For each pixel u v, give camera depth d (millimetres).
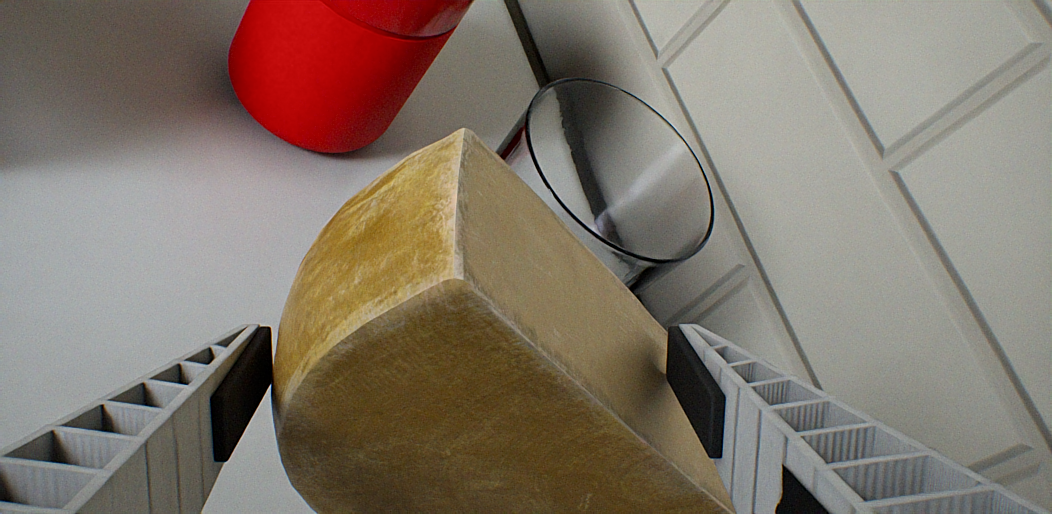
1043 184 326
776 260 417
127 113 357
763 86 423
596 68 515
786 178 413
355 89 356
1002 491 95
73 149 337
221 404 133
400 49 343
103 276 317
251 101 372
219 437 134
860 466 102
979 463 343
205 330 325
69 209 324
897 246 370
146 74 371
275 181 374
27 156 327
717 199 445
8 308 296
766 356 421
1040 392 326
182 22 394
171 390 128
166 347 315
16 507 89
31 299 301
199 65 387
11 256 305
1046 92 325
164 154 355
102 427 120
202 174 359
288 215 369
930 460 105
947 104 354
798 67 408
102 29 372
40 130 334
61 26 363
